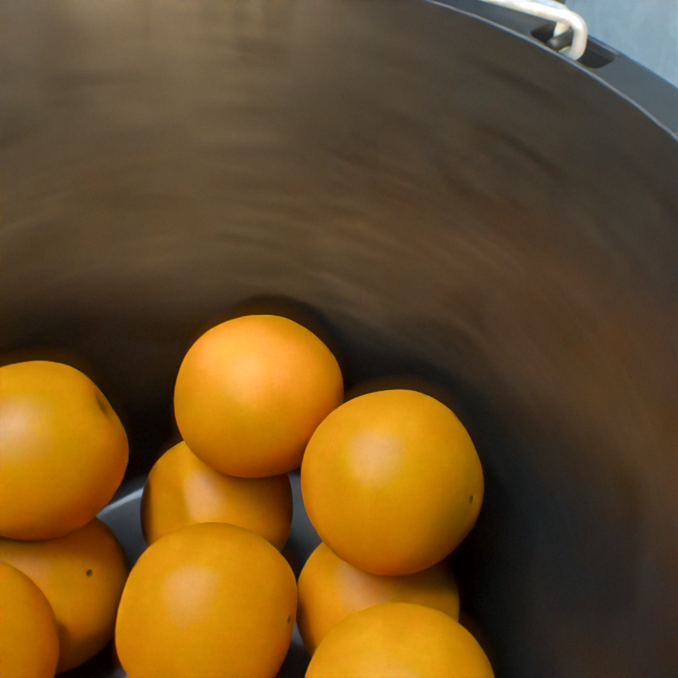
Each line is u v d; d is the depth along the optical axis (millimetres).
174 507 342
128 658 286
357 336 350
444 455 282
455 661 259
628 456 233
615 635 223
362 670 257
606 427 245
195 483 343
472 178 270
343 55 271
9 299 322
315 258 331
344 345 357
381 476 275
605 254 235
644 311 223
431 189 284
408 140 279
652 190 214
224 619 278
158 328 363
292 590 306
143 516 355
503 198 264
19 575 283
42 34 268
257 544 305
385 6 255
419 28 254
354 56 270
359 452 280
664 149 208
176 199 320
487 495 330
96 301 343
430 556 288
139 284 344
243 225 328
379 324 339
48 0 262
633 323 228
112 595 337
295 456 316
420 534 279
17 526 294
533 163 249
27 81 276
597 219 235
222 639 277
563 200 244
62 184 304
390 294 325
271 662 291
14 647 262
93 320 349
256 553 300
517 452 301
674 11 672
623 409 236
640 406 227
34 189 301
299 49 275
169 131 300
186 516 339
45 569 320
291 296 349
